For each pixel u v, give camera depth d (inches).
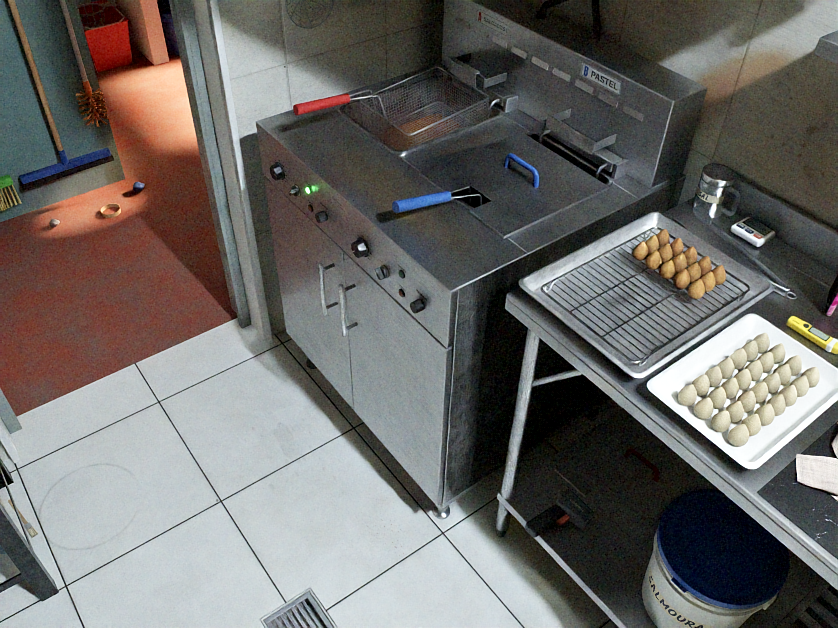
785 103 58.99
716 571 58.87
